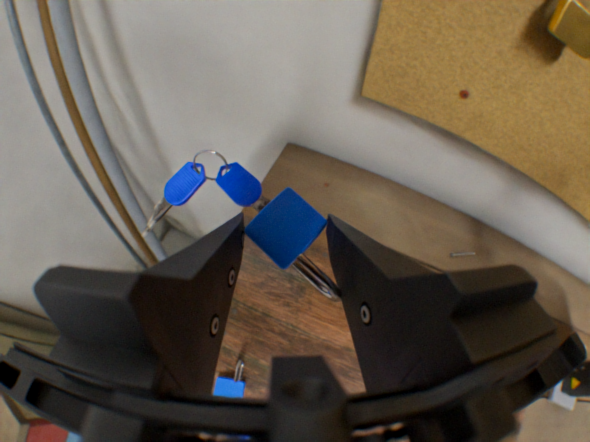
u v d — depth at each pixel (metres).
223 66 0.318
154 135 0.558
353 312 0.085
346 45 0.233
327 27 0.222
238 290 0.283
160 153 0.625
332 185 0.361
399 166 0.350
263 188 0.354
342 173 0.373
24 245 0.473
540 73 0.125
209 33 0.273
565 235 0.264
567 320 0.258
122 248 0.947
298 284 0.290
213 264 0.073
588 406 0.167
